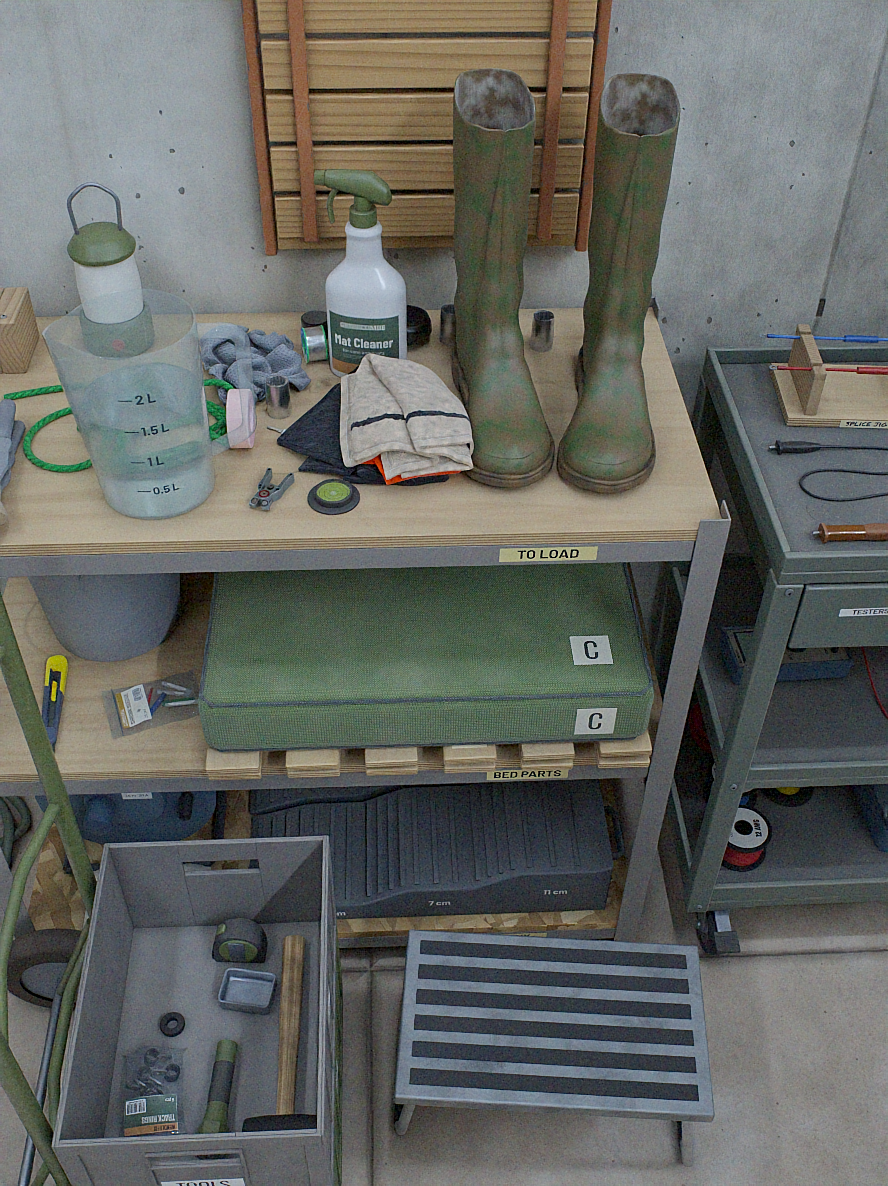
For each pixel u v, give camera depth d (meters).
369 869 1.924
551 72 1.408
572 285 1.675
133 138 1.504
